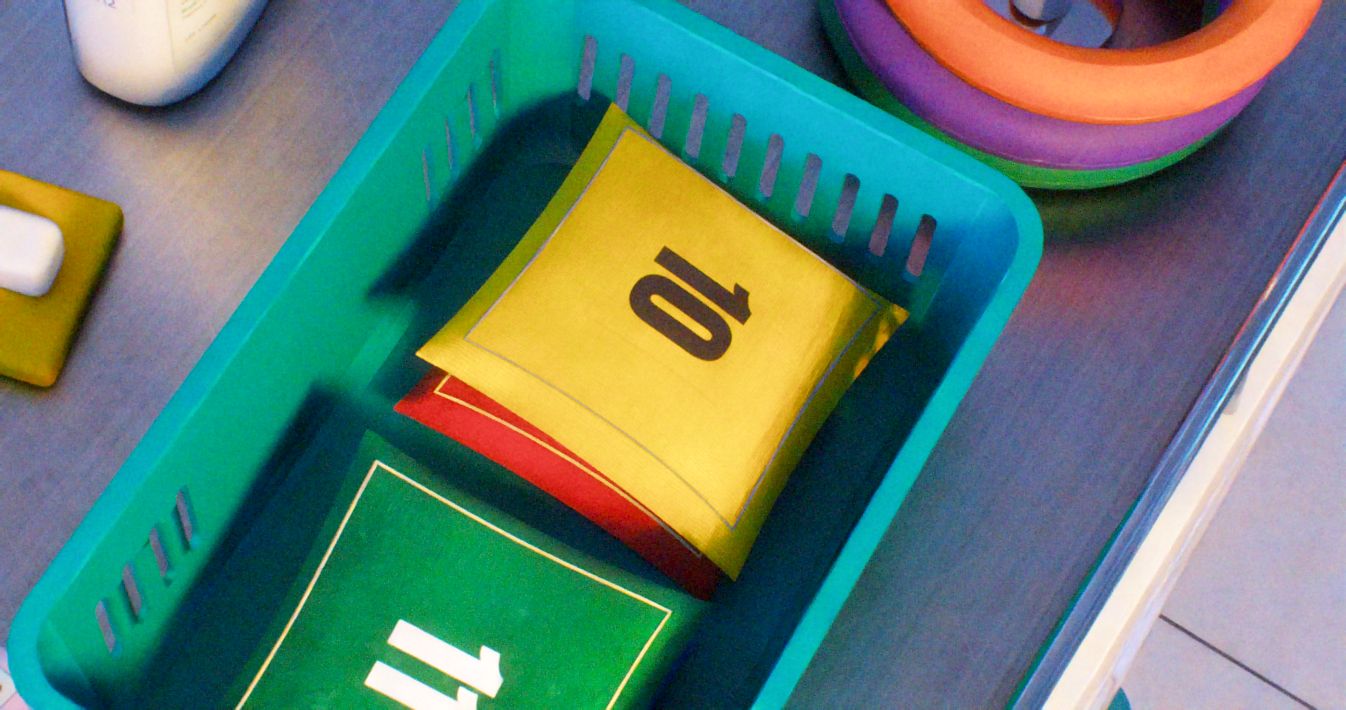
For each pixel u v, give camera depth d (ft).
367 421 3.224
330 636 2.915
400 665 2.892
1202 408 3.098
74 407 3.215
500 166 3.372
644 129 3.305
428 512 2.963
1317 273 3.365
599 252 3.095
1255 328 3.146
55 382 3.227
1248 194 3.455
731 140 3.433
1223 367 3.123
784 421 3.088
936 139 3.105
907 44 3.322
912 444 2.942
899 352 3.314
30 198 3.280
